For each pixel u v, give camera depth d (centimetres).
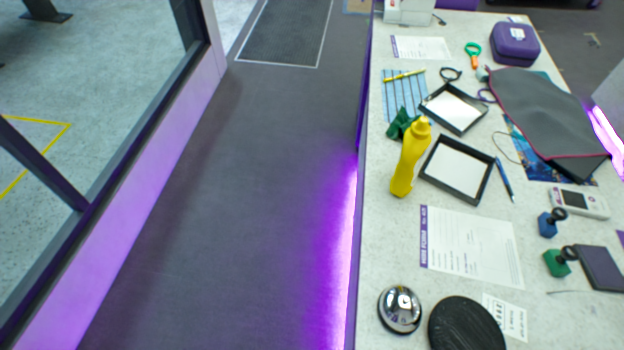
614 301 58.9
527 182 75.4
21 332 112.6
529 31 107.0
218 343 137.5
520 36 105.0
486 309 54.6
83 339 138.4
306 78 255.1
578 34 299.4
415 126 61.7
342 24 309.8
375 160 79.3
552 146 80.6
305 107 233.2
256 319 143.6
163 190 187.0
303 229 171.9
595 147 79.4
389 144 82.7
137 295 149.7
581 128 86.0
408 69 103.5
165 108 186.1
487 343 50.5
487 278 61.1
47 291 121.0
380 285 60.2
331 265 159.6
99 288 145.1
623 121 199.1
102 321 142.7
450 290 59.7
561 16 321.2
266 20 313.7
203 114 228.2
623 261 63.6
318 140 212.7
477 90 97.0
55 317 124.2
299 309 146.5
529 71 97.4
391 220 68.9
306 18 316.6
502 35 105.5
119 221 153.2
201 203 181.6
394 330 54.2
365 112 163.2
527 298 58.9
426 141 61.8
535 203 71.8
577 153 78.2
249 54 276.0
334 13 323.8
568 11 327.5
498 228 67.7
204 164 199.5
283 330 140.9
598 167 78.4
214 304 147.5
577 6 333.9
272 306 147.2
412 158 62.5
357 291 60.2
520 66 104.1
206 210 178.8
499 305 58.0
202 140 212.2
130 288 151.7
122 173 156.1
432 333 52.5
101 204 145.0
